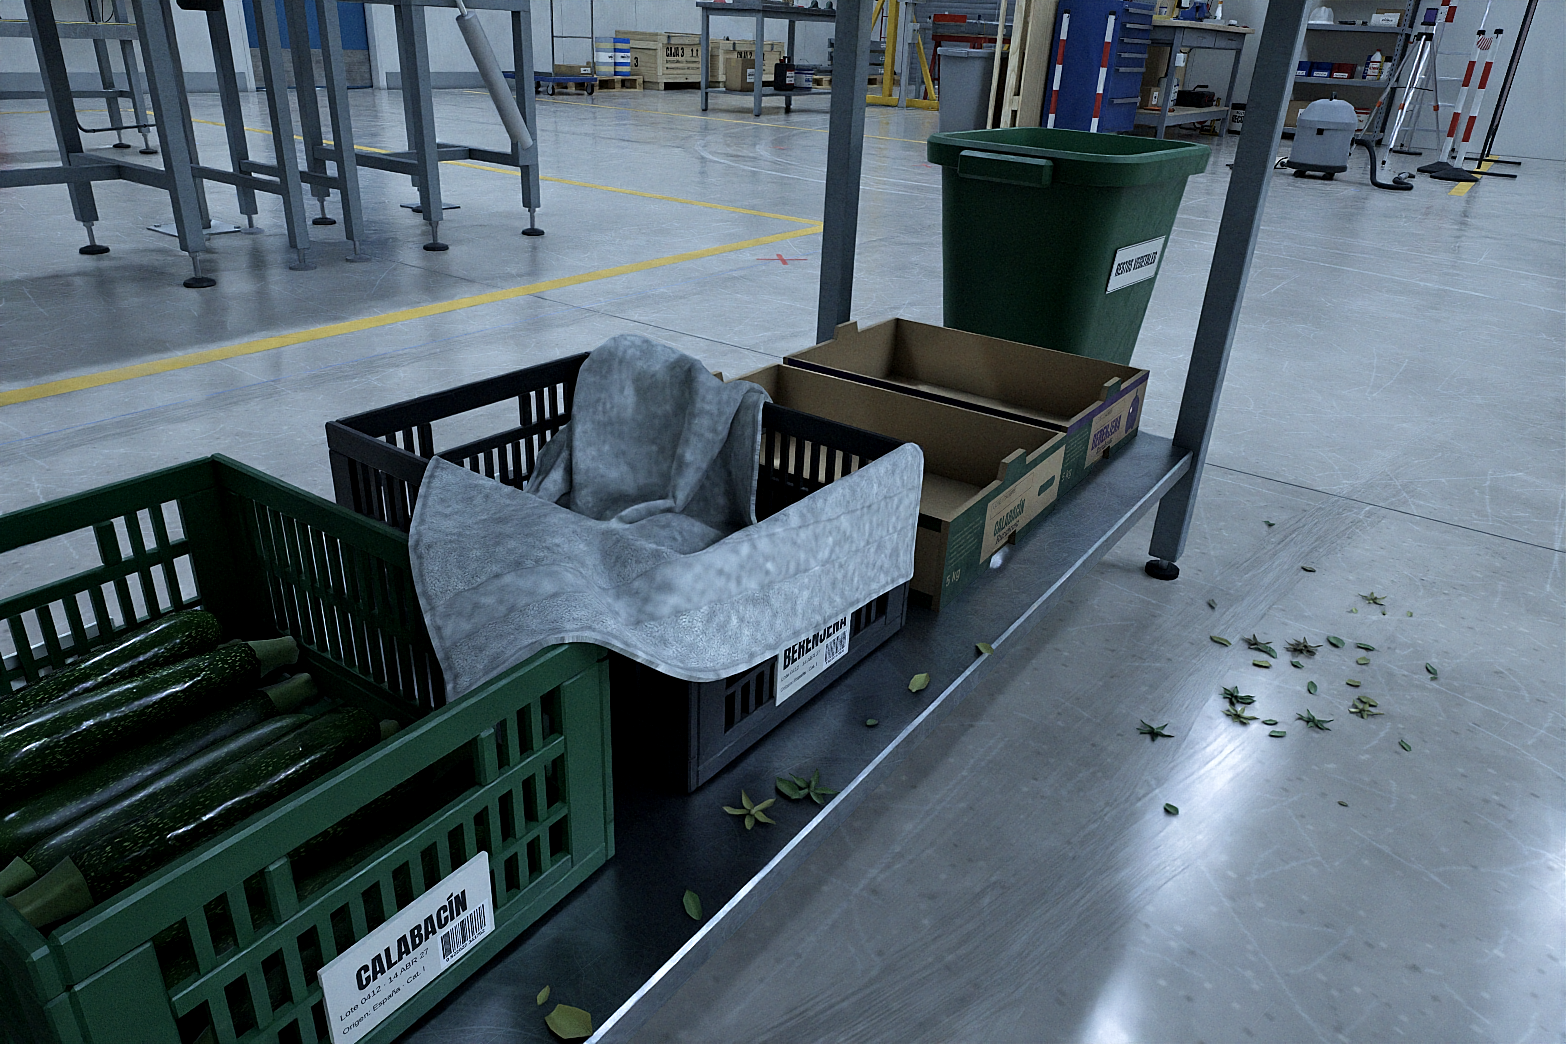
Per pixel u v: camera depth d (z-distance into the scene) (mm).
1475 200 5876
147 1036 419
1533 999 856
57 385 2012
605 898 644
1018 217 1604
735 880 663
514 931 605
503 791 562
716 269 3254
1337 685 1269
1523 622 1436
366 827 634
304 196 4112
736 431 970
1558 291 3587
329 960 494
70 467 1670
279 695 738
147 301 2595
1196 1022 820
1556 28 8468
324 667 796
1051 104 7311
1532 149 8805
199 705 703
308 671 812
